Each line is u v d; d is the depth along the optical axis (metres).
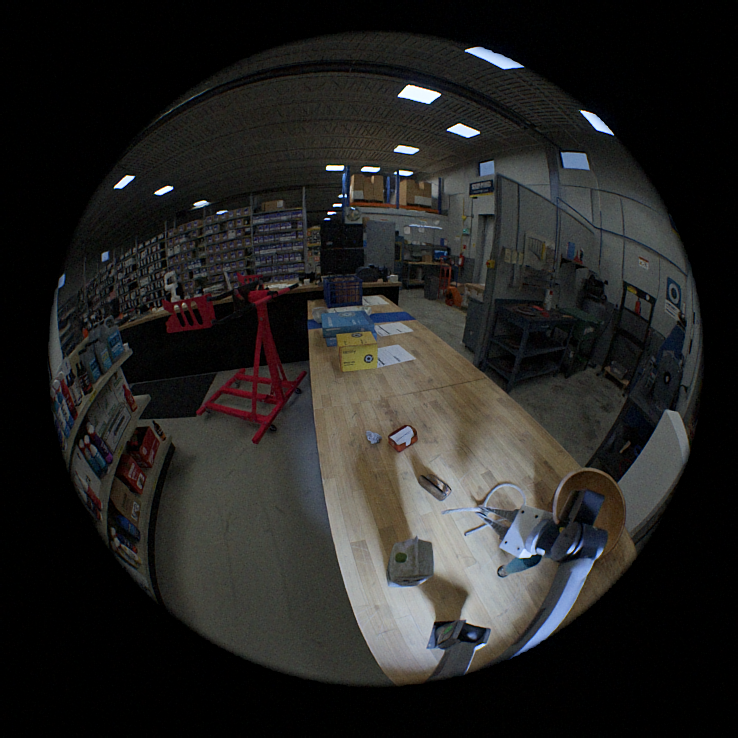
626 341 2.211
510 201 1.852
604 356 2.757
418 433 0.825
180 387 2.241
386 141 5.050
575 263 2.411
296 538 1.031
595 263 2.581
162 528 0.735
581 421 1.784
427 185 6.520
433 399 1.005
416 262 6.713
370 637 0.208
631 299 1.951
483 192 1.978
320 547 0.999
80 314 2.148
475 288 4.532
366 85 1.865
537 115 1.571
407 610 0.284
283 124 3.266
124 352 0.905
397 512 0.548
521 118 1.590
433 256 7.340
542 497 0.517
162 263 3.381
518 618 0.166
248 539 0.952
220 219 3.529
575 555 0.106
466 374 1.191
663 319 1.228
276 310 2.527
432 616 0.259
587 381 2.458
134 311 2.135
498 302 2.374
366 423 0.872
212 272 3.998
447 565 0.392
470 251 6.239
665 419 0.312
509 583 0.295
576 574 0.076
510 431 0.804
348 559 0.419
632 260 1.682
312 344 1.500
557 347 2.355
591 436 1.564
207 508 1.059
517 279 2.352
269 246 4.187
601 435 1.533
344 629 0.515
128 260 2.818
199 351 2.420
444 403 0.979
